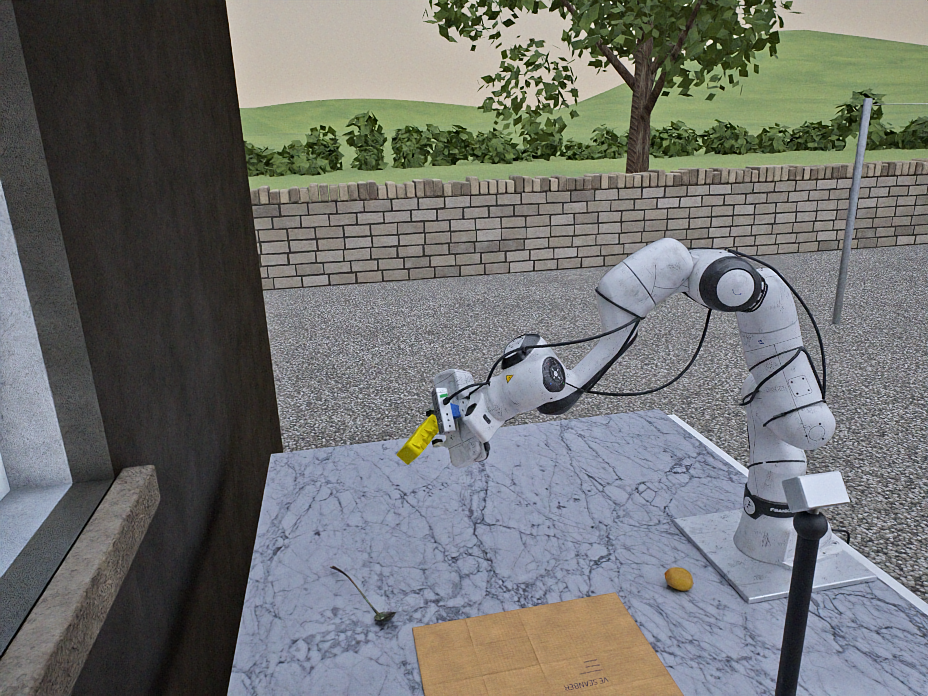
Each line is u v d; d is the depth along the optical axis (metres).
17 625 0.691
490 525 1.573
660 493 1.693
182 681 1.263
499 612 1.272
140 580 1.078
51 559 0.804
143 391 1.187
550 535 1.525
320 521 1.613
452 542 1.510
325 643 1.211
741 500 1.648
